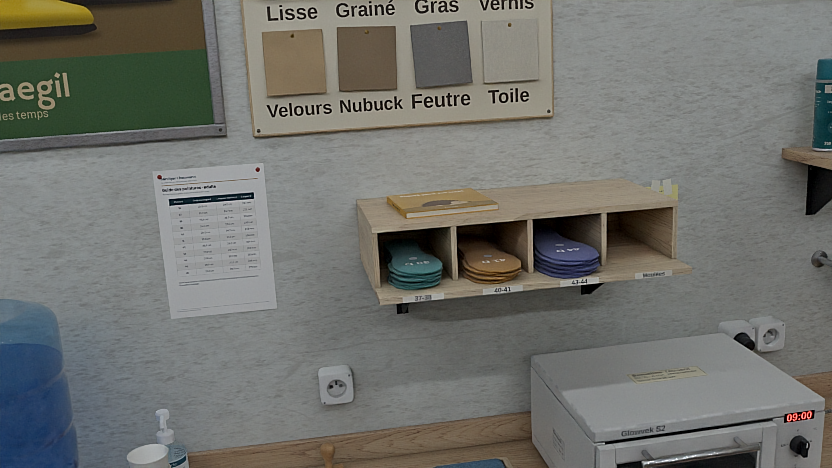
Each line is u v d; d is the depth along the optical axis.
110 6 1.501
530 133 1.701
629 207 1.498
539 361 1.710
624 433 1.415
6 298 1.598
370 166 1.661
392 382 1.775
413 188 1.686
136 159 1.581
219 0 1.541
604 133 1.729
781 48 1.753
